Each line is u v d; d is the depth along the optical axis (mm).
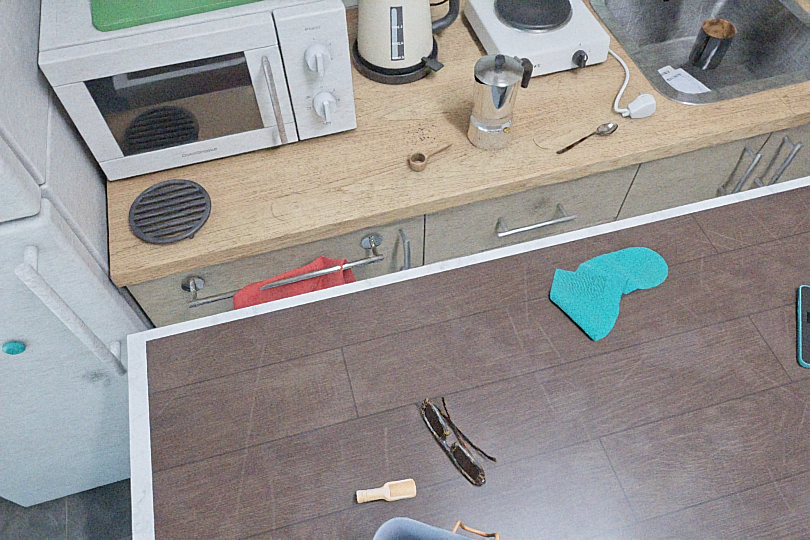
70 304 1007
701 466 850
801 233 1068
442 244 1251
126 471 1624
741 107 1211
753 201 1109
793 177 1447
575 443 869
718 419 887
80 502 1678
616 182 1249
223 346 959
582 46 1232
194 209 1059
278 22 944
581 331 967
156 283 1090
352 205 1083
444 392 913
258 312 993
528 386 917
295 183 1113
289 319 984
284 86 1043
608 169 1165
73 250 920
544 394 910
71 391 1225
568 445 868
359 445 871
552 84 1254
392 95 1240
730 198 1114
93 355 1145
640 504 823
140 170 1101
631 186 1278
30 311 992
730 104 1216
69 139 1022
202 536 807
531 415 893
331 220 1065
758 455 857
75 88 937
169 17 938
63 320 939
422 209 1100
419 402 905
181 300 1152
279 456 863
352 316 986
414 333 968
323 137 1177
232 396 913
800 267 1029
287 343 961
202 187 1086
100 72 927
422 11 1171
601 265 1030
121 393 1287
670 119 1194
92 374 1196
